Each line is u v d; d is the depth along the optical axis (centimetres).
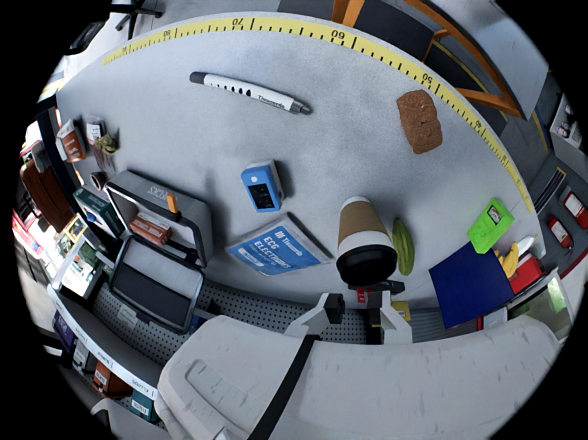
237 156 18.6
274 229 25.3
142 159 18.7
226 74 11.5
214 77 10.8
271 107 14.3
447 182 17.4
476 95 19.2
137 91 10.6
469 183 16.5
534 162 53.5
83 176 21.0
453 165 15.5
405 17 22.8
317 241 28.8
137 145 16.7
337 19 19.0
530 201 14.0
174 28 6.1
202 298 50.2
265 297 64.0
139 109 12.6
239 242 29.5
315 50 9.9
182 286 27.9
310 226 26.2
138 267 24.8
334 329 55.2
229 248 31.2
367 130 15.0
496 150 11.7
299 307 59.1
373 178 19.0
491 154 12.4
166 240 28.2
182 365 5.2
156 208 18.3
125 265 23.0
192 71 10.7
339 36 8.5
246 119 15.3
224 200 24.0
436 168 16.4
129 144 16.3
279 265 31.8
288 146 17.4
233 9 36.7
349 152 17.1
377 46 8.6
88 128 10.0
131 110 12.3
